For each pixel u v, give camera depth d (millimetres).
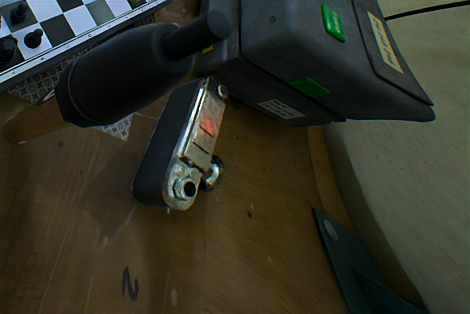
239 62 336
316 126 485
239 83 369
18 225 233
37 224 239
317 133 479
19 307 223
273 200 373
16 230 232
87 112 123
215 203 329
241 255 320
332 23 311
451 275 395
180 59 96
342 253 389
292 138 442
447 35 456
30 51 269
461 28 453
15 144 255
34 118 182
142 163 297
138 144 313
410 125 435
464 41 445
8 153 249
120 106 110
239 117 405
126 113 117
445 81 435
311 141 462
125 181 289
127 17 344
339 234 400
